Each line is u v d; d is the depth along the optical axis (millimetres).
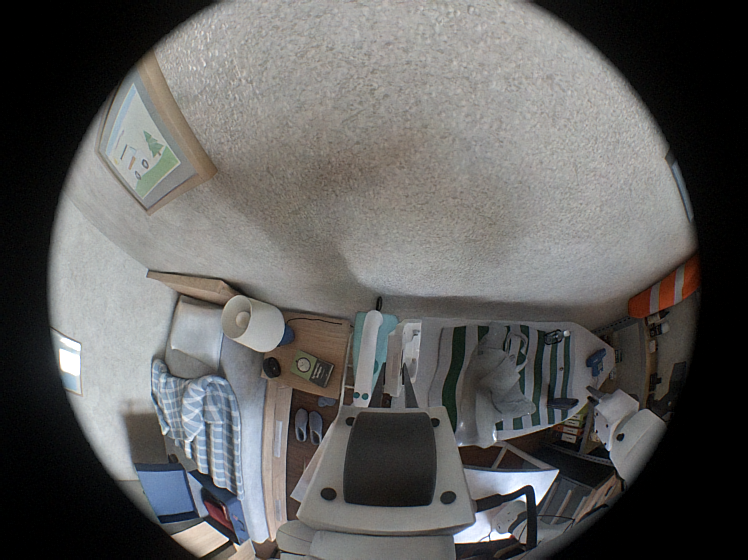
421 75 78
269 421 819
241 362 813
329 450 63
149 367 666
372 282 460
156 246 386
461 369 399
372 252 336
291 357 792
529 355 382
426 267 360
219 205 233
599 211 118
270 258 402
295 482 825
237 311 594
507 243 248
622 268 175
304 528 123
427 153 151
